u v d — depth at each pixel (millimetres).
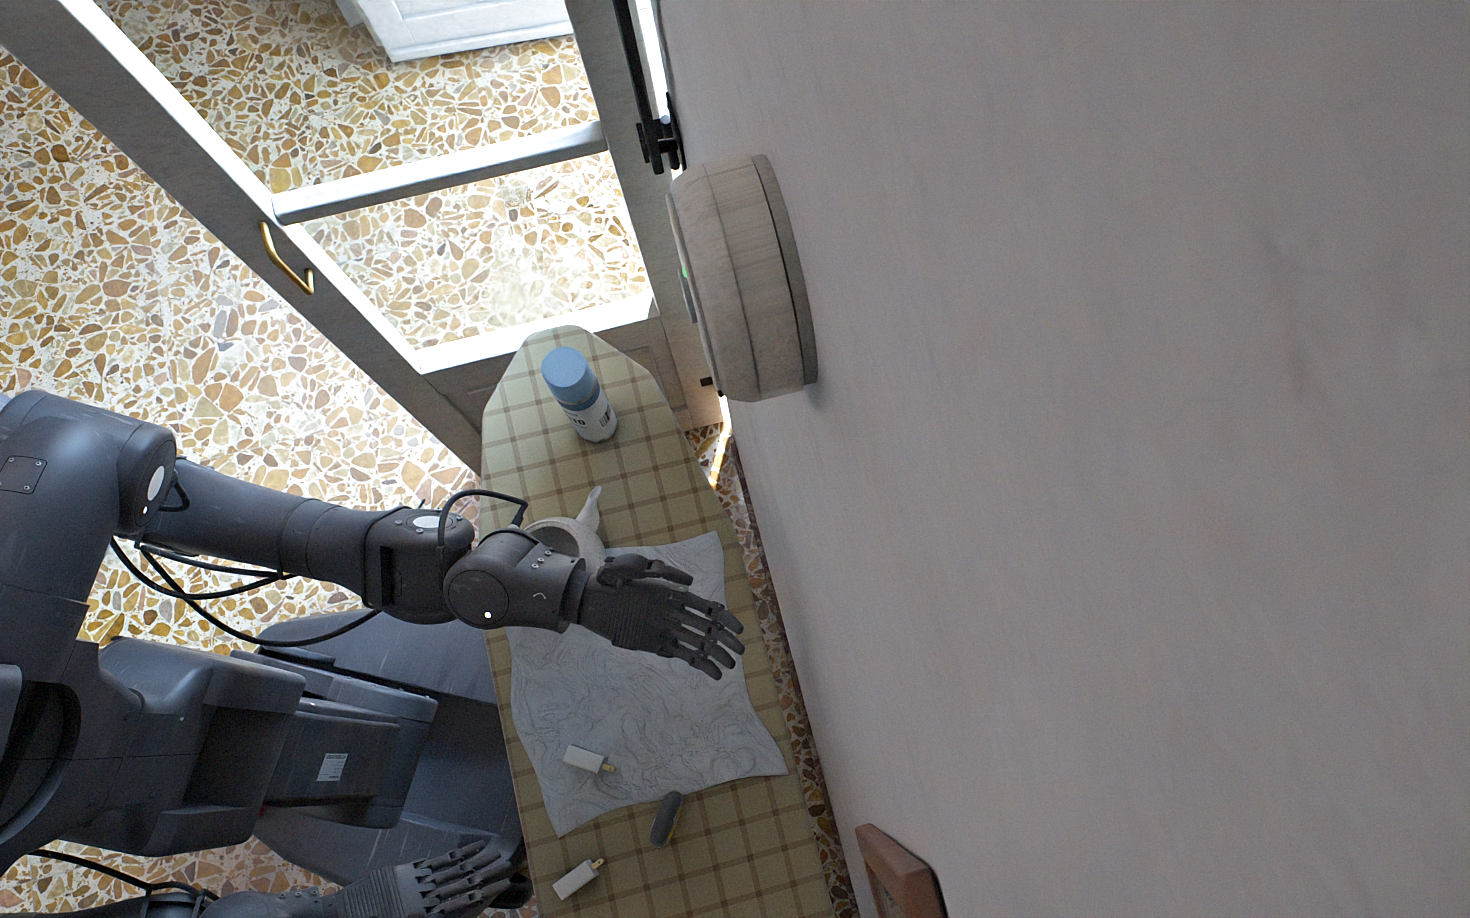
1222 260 103
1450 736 87
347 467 2359
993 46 149
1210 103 98
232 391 2393
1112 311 131
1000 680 250
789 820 1361
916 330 243
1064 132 132
